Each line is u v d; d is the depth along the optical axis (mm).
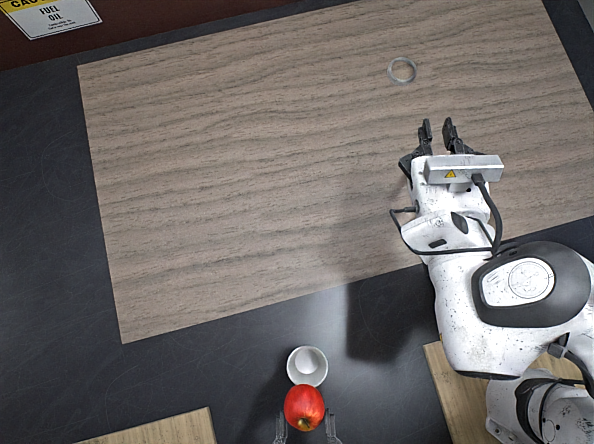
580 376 888
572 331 400
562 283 383
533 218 979
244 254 957
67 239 963
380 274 949
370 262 954
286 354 909
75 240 962
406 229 497
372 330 921
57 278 942
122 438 856
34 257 953
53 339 913
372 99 1045
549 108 1043
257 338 916
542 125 1033
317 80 1056
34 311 926
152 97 1043
